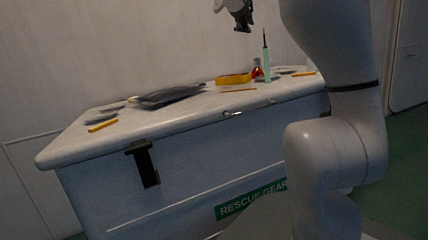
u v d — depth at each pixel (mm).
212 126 535
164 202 541
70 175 441
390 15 1371
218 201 606
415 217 768
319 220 236
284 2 226
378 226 453
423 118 1477
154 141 489
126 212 510
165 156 509
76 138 468
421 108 1637
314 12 203
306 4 204
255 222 520
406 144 1214
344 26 198
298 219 273
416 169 1004
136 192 506
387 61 1479
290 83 629
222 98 595
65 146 428
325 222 236
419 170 995
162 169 515
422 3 1392
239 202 637
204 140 537
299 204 259
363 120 221
